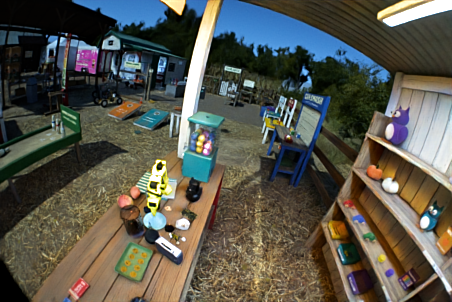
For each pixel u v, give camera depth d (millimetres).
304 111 3455
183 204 828
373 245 732
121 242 452
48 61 5028
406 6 309
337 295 851
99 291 195
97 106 3808
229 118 6398
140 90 7427
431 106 701
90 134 2398
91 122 2828
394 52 829
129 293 262
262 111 8228
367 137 1134
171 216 716
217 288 925
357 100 8086
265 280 1086
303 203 2412
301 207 2305
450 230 266
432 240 352
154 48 9909
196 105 1225
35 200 626
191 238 630
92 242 365
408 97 951
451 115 515
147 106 5202
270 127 4492
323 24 1057
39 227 452
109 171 1806
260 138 5044
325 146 5106
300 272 1200
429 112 718
